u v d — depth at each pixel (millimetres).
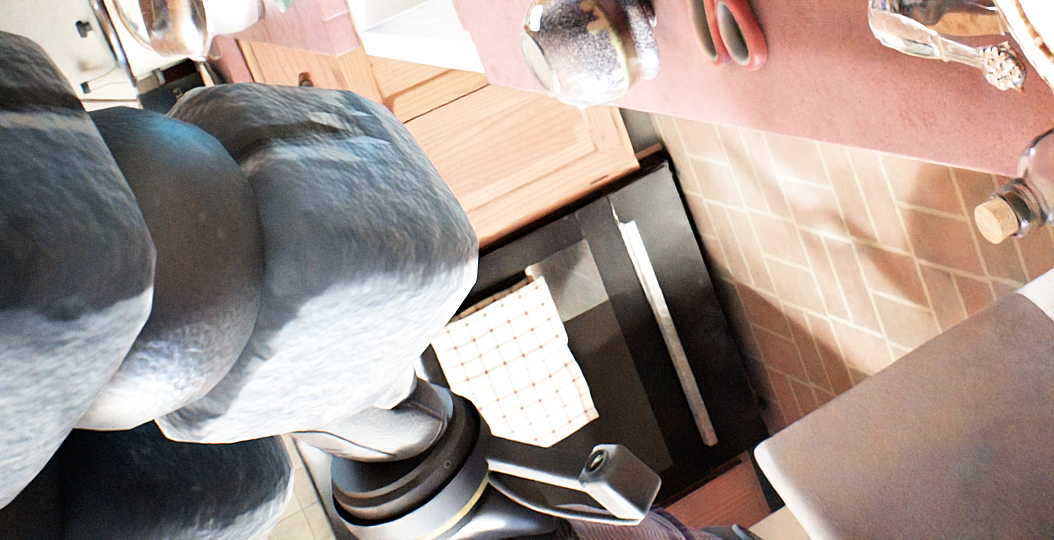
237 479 81
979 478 1756
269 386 71
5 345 55
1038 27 487
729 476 3749
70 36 3688
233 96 74
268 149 72
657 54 990
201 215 66
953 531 1710
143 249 59
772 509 3907
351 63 3352
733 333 3845
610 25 971
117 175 61
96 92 3713
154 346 64
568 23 969
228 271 66
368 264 71
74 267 56
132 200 61
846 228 3033
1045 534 1706
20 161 58
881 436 1799
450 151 3449
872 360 3171
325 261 69
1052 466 1767
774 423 3840
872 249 2967
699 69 993
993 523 1716
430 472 564
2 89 60
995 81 614
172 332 64
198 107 73
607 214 3571
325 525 3942
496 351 3390
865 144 831
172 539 77
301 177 71
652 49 987
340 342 73
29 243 55
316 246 69
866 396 1841
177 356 65
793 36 856
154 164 66
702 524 3718
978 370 1863
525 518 593
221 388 71
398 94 3400
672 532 785
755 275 3559
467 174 3466
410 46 1854
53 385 58
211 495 80
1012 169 712
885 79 784
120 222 59
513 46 1339
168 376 65
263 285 69
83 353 58
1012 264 2531
